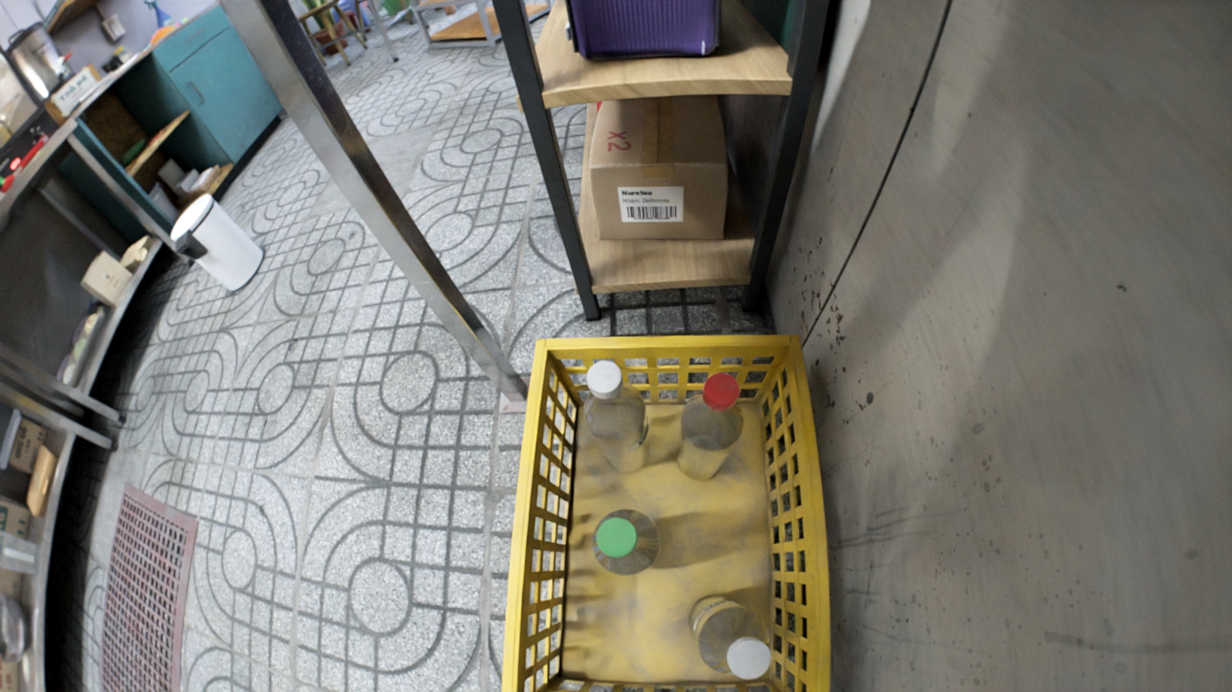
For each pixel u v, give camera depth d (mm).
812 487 407
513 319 781
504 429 677
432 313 811
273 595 549
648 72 375
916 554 269
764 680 449
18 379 501
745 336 500
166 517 620
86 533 598
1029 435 162
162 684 418
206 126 1130
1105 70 76
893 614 289
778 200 505
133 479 685
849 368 410
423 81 1459
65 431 561
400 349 778
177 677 433
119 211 904
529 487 440
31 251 552
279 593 551
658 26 353
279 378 782
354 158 264
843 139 355
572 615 525
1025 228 155
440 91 1364
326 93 220
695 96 662
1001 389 187
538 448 474
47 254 633
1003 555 171
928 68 203
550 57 423
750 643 275
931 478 260
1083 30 78
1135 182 81
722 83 364
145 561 565
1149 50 50
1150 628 61
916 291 275
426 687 479
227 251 868
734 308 745
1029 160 141
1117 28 60
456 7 2160
